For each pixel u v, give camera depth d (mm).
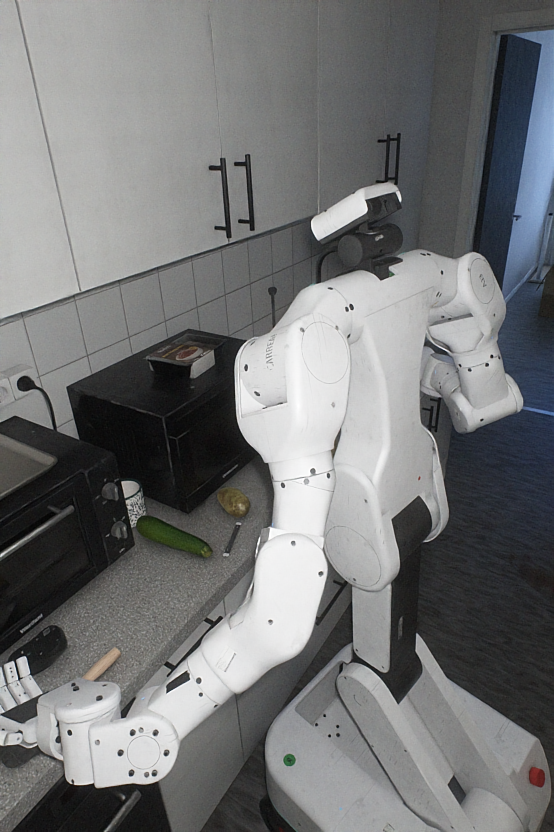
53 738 747
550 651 1995
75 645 1005
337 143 1658
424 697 1296
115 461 1094
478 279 969
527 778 1306
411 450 975
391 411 899
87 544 1086
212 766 1373
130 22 963
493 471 2976
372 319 807
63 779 886
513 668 1941
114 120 982
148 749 670
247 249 1940
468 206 3158
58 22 855
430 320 1052
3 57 800
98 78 936
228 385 1319
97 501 1079
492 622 2115
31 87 844
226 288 1892
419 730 1322
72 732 687
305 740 1369
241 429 753
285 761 1326
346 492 948
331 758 1329
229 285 1902
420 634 2079
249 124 1295
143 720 672
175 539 1195
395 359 875
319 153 1585
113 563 1186
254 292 2039
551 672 1922
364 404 912
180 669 716
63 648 956
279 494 716
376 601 1095
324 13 1444
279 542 676
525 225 5364
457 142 3056
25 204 880
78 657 982
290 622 673
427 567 2378
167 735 671
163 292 1641
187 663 717
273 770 1314
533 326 4849
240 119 1264
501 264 4034
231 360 1445
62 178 923
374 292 810
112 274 1059
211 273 1806
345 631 2103
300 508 697
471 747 1246
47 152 890
